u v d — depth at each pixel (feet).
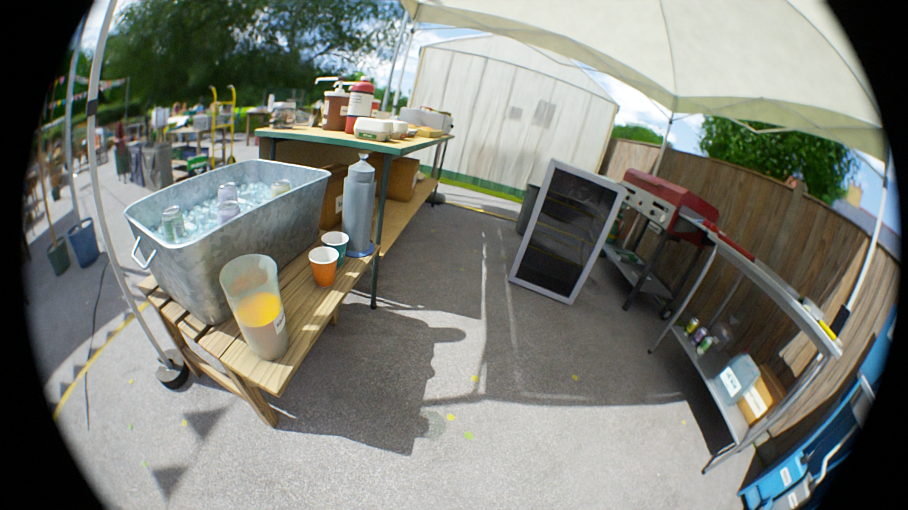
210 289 1.118
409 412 2.537
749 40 1.585
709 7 1.890
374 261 3.488
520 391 3.127
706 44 2.997
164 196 1.238
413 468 1.935
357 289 4.211
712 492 1.186
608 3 4.039
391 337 3.502
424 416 2.537
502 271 5.994
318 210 2.427
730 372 2.158
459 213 8.863
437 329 3.885
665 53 4.783
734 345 3.437
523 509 1.639
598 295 6.020
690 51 3.796
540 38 6.321
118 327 1.226
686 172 6.311
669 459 2.011
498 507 1.656
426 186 7.325
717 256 4.707
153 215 1.132
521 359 3.677
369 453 1.957
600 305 5.600
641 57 5.505
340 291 2.050
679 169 6.702
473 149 12.254
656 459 2.063
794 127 1.634
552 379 3.400
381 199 3.074
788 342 1.842
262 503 1.004
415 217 7.634
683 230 4.166
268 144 2.967
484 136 11.925
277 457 1.516
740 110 3.440
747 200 3.710
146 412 0.855
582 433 2.571
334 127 3.086
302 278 2.037
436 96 11.170
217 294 1.193
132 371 1.040
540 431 2.581
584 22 5.156
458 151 12.365
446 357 3.429
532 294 5.402
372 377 2.826
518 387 3.185
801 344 1.455
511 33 6.340
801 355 1.361
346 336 3.270
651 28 4.168
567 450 2.338
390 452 2.036
